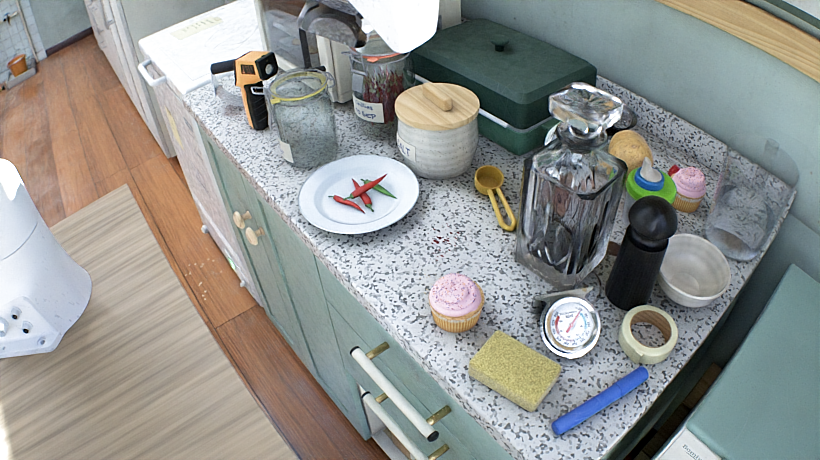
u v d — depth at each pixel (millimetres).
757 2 556
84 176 2434
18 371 557
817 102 543
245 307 1747
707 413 445
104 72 3449
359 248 699
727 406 445
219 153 1054
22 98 3433
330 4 461
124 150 2564
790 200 644
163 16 1907
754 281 787
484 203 744
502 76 791
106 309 632
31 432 491
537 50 858
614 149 726
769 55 584
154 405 526
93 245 726
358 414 1180
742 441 412
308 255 828
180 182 2295
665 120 805
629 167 705
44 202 2313
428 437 603
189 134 1310
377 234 715
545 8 922
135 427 505
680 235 607
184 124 1315
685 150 797
